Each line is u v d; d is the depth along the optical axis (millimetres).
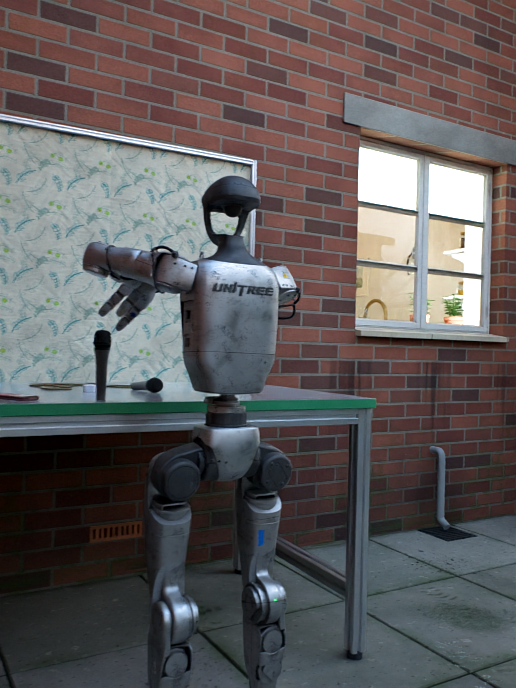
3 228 2260
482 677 1847
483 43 3637
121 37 2573
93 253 1385
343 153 3137
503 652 2008
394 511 3311
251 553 1473
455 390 3532
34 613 2204
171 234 2552
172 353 2555
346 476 3153
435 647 2029
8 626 2097
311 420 1849
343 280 3140
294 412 1823
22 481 2387
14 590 2374
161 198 2532
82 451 2499
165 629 1308
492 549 3074
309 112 3035
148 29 2630
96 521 2528
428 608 2340
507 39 3739
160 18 2656
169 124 2678
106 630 2087
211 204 1408
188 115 2721
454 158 3656
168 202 2546
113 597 2363
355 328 3209
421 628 2168
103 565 2542
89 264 1397
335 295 3115
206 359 1331
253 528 1464
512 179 3765
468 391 3584
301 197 3013
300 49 3008
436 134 3437
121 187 2457
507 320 3747
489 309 3812
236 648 1985
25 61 2388
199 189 2607
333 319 3110
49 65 2431
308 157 3033
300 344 3013
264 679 1443
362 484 1948
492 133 3677
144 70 2622
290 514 2988
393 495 3307
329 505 3101
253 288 1373
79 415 1541
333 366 3111
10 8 2360
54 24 2440
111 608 2263
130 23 2591
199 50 2746
